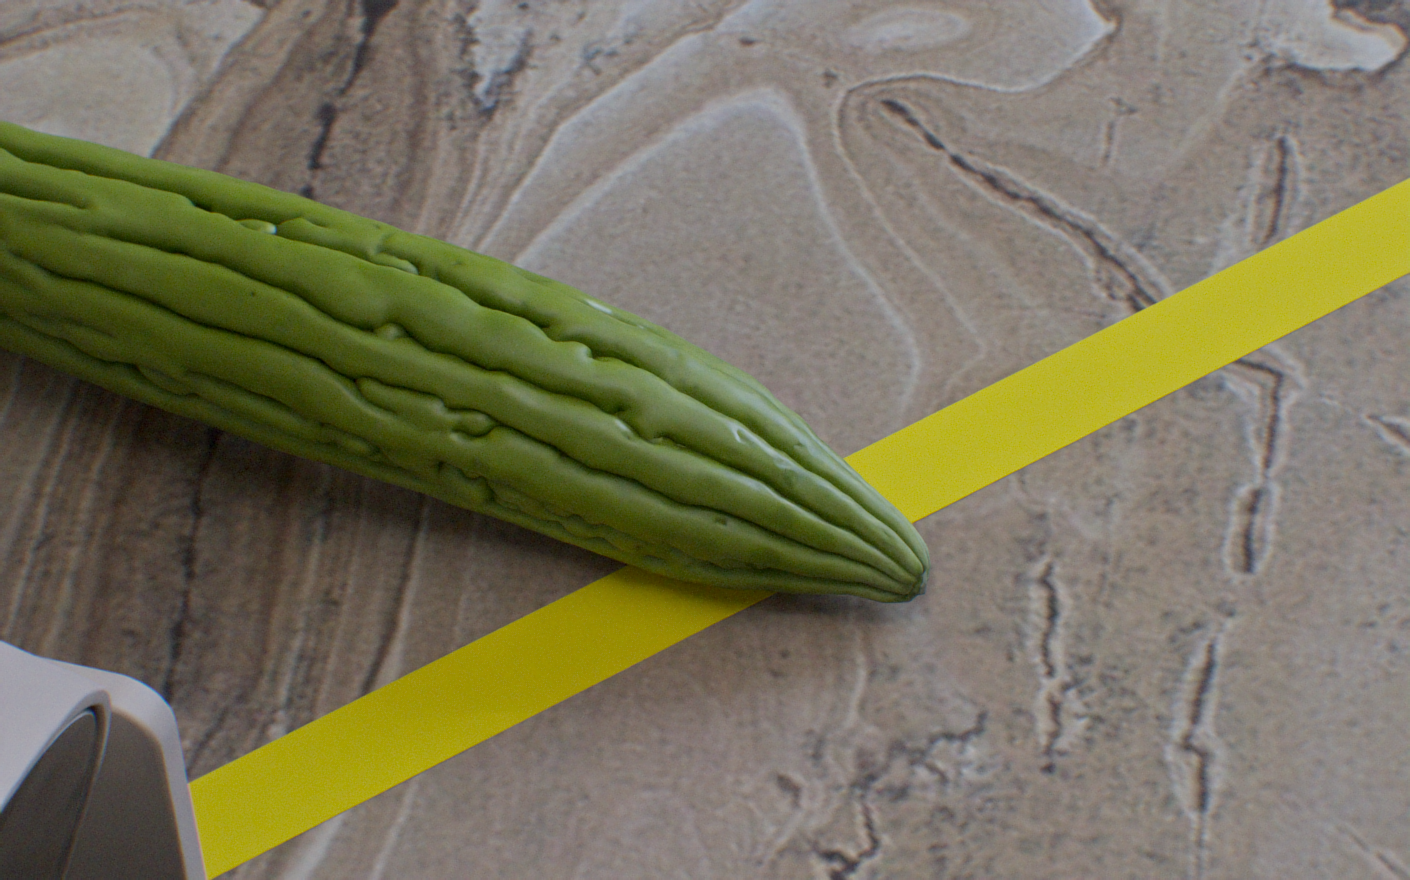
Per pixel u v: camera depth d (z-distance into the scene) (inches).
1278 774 21.56
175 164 23.26
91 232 22.81
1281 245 24.38
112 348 22.81
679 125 25.34
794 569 22.04
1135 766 21.62
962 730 21.84
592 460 21.91
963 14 25.99
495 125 25.40
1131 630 22.29
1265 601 22.41
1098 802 21.46
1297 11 25.89
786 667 22.19
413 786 21.69
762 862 21.25
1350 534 22.74
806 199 24.83
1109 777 21.58
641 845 21.36
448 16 26.15
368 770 21.77
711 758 21.76
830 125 25.29
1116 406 23.49
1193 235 24.48
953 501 23.01
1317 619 22.31
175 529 23.07
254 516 23.12
